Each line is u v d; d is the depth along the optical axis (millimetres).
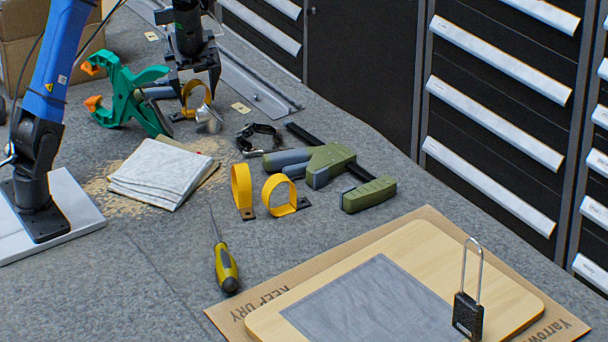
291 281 1668
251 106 2175
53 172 1919
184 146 2001
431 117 3224
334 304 1596
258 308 1588
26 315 1589
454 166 3143
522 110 2867
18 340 1538
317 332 1541
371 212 1845
